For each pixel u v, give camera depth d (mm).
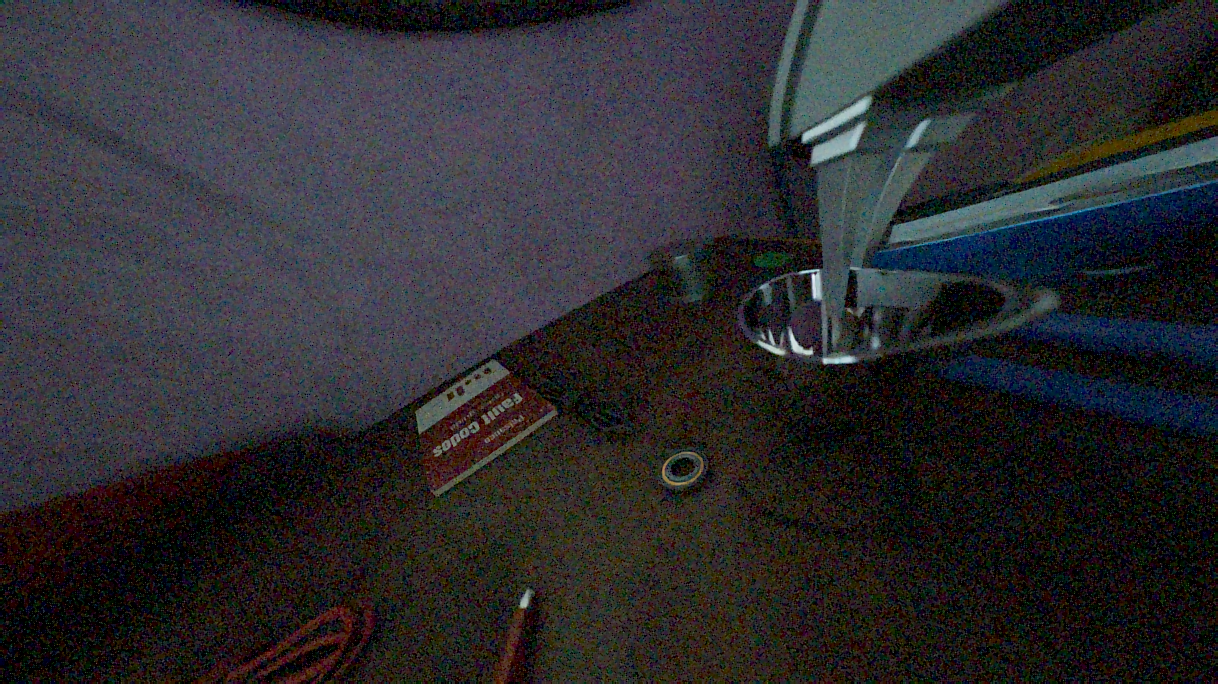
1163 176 193
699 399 241
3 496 355
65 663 257
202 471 336
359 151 356
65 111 306
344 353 409
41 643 291
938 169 1060
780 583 108
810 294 185
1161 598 102
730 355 273
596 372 339
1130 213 182
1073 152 1345
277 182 338
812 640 98
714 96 566
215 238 335
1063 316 163
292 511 302
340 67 339
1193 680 94
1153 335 149
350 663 146
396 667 139
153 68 311
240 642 196
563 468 229
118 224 321
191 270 336
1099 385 134
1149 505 116
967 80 130
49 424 346
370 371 434
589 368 352
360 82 345
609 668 107
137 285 331
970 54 115
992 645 96
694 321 355
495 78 398
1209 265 192
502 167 446
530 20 397
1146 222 183
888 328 148
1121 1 120
